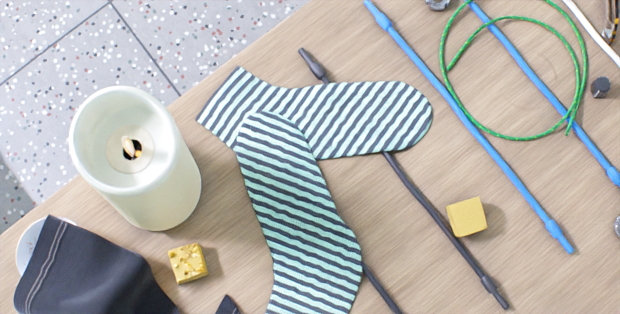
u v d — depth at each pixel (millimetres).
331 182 937
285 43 971
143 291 898
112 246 898
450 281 913
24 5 1810
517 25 975
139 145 809
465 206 908
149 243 923
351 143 940
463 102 955
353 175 938
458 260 918
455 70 963
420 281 913
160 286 913
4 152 1740
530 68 964
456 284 912
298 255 917
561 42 970
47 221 890
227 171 939
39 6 1809
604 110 953
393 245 922
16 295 877
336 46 970
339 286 909
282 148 933
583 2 981
